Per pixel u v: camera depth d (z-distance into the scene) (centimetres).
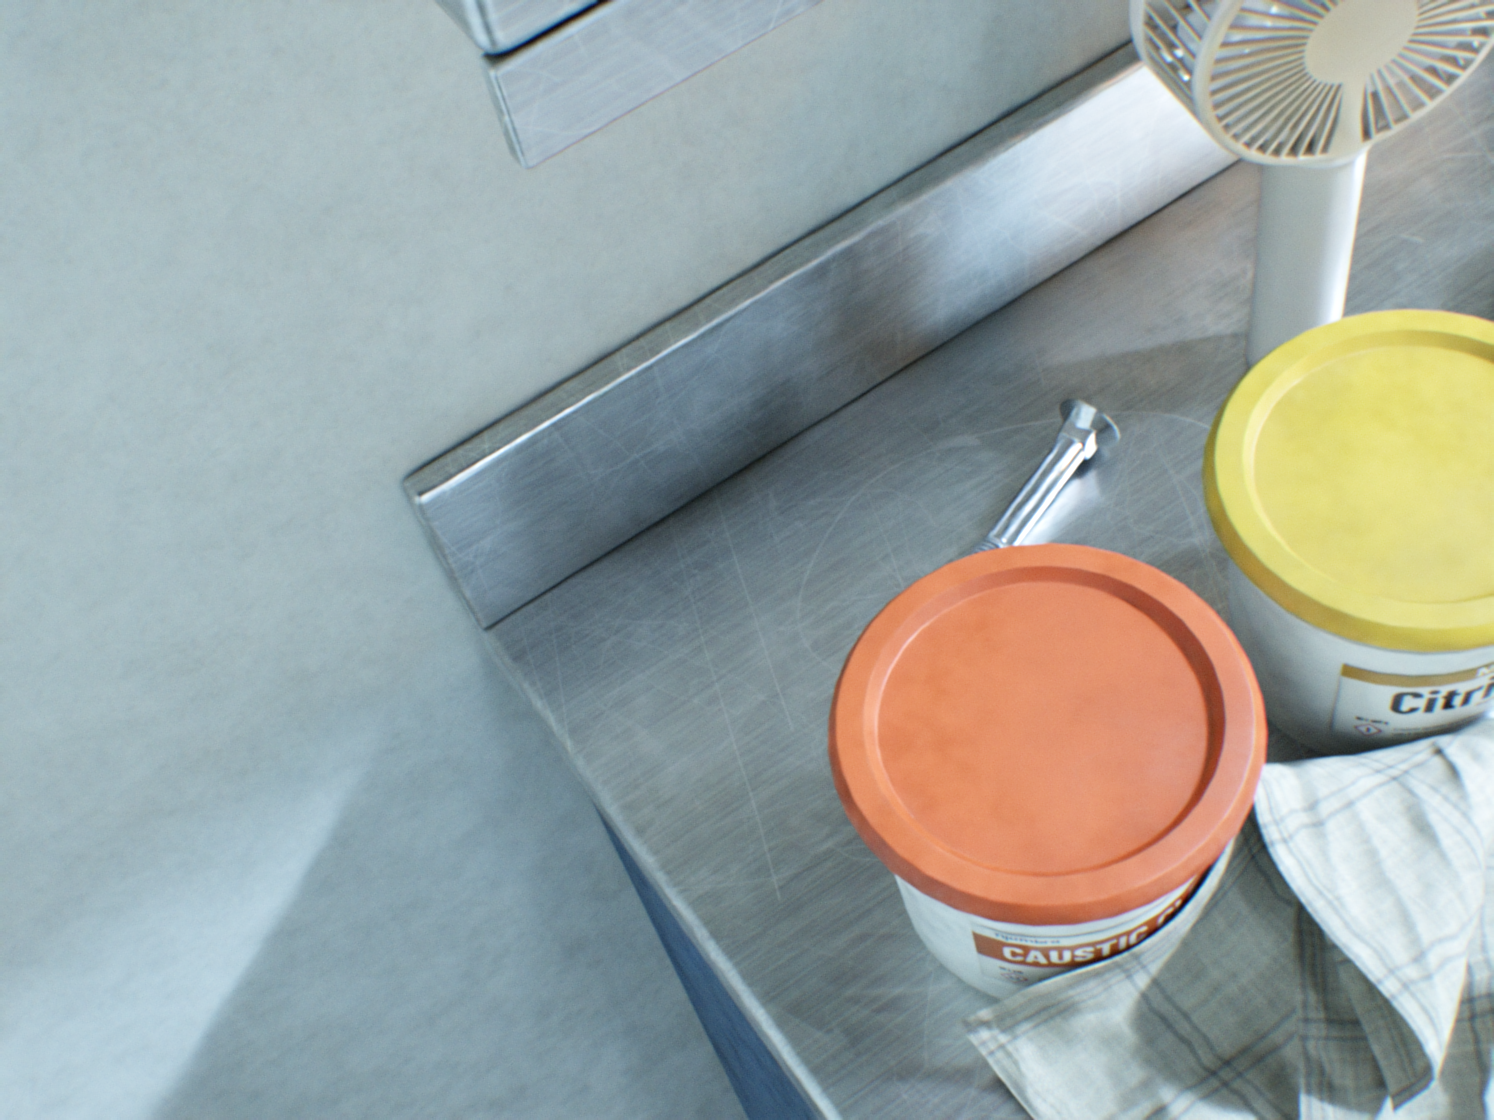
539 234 58.1
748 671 65.2
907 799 51.4
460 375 60.4
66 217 48.7
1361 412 55.6
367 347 57.4
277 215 52.3
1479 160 71.9
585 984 93.9
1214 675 51.6
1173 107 69.0
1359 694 56.1
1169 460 67.0
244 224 51.9
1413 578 52.5
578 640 66.9
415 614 67.2
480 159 54.9
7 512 54.1
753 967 59.5
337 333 56.4
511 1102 98.4
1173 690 51.9
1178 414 68.0
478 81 52.9
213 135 49.4
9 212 47.7
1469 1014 52.1
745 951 59.8
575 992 93.9
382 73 51.0
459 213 55.8
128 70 46.9
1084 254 72.3
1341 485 54.4
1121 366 69.5
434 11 50.6
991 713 52.3
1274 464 55.2
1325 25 53.7
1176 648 52.5
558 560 67.2
